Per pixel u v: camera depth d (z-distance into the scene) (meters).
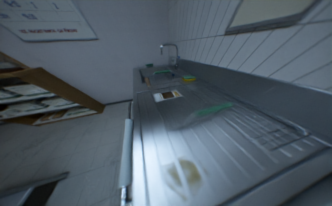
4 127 1.210
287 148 0.188
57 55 0.727
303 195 0.132
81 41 0.691
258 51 0.267
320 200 0.119
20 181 0.685
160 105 0.349
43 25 0.566
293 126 0.227
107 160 0.782
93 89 1.149
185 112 0.305
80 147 0.901
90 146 0.904
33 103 0.917
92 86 1.102
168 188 0.145
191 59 0.615
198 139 0.215
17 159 0.831
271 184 0.138
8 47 0.611
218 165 0.167
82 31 0.640
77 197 0.594
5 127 1.209
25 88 0.731
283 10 0.198
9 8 0.481
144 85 0.523
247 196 0.129
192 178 0.154
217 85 0.454
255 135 0.218
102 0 0.547
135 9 0.620
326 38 0.168
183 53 0.687
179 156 0.186
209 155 0.183
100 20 0.620
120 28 0.688
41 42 0.634
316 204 0.116
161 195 0.139
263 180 0.147
